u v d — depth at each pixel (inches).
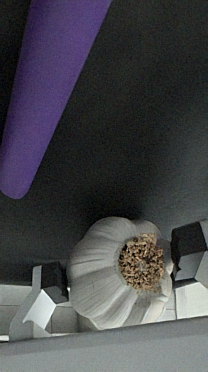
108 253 3.59
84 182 3.36
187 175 3.30
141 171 3.18
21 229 4.68
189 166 3.13
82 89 2.12
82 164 3.02
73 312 40.58
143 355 2.60
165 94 2.19
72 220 4.41
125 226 3.65
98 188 3.51
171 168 3.15
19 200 3.72
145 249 3.49
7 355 3.41
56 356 3.06
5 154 2.34
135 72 2.00
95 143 2.70
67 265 4.21
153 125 2.50
